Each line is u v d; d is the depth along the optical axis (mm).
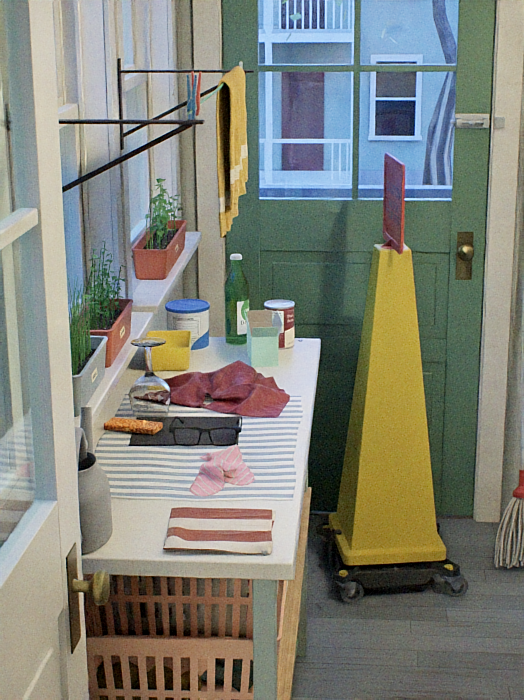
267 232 4144
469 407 4262
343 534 3910
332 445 4352
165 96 3849
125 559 2095
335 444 4350
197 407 2785
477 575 3977
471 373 4227
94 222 2993
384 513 3792
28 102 1663
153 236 3645
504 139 3975
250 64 3992
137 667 2383
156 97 3852
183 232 3698
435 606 3789
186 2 3949
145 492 2350
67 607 1894
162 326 3785
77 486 1934
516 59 3903
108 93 2900
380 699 3315
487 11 3889
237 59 3991
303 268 4175
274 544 2140
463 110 3981
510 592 3869
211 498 2320
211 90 2957
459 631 3647
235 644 2195
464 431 4288
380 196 5231
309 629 3664
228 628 2656
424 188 5210
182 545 2113
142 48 3813
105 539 2136
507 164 3997
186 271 4199
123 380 2982
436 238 4106
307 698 3322
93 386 2491
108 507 2143
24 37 1639
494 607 3780
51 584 1804
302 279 4186
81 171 2953
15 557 1651
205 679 2476
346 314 4209
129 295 3157
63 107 2834
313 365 3081
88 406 2444
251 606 2570
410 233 4108
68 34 2871
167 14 3778
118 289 3034
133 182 3696
